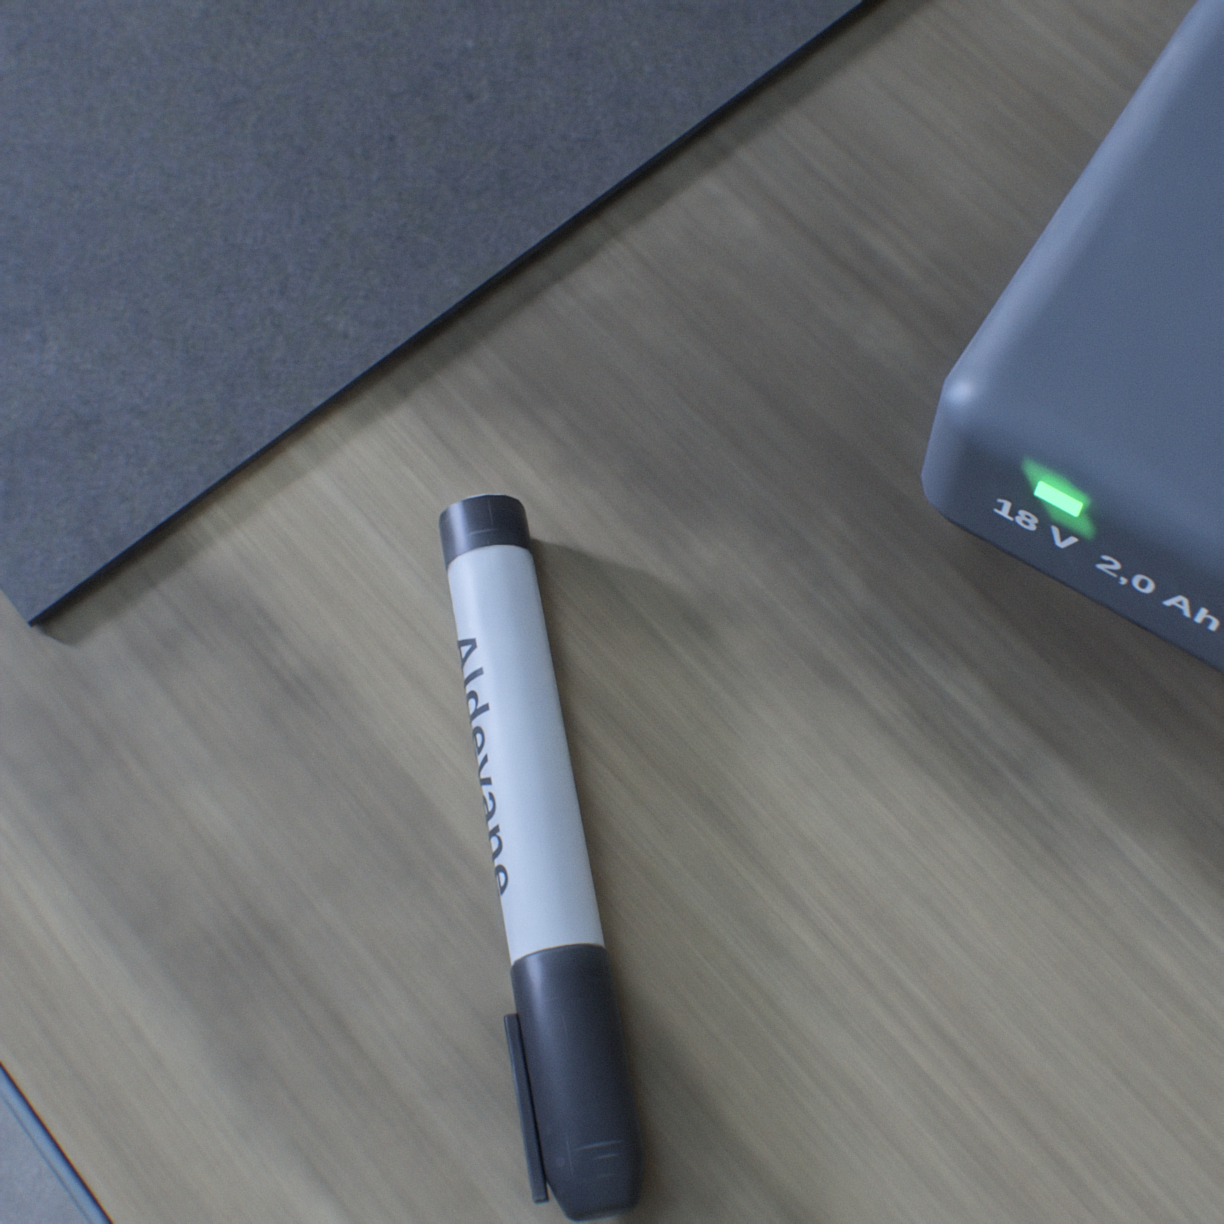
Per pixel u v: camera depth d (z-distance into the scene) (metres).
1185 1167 0.318
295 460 0.379
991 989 0.331
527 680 0.341
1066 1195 0.317
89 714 0.359
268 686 0.360
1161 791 0.344
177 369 0.385
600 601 0.364
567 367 0.385
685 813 0.346
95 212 0.401
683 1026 0.331
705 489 0.373
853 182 0.400
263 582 0.369
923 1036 0.328
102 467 0.376
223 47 0.417
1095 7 0.416
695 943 0.337
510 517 0.355
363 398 0.384
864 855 0.342
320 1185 0.323
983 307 0.387
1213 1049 0.326
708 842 0.344
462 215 0.397
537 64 0.412
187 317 0.390
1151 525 0.308
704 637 0.360
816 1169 0.320
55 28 0.422
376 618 0.365
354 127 0.407
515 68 0.412
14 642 0.366
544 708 0.340
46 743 0.357
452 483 0.376
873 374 0.381
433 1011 0.334
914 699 0.353
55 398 0.383
